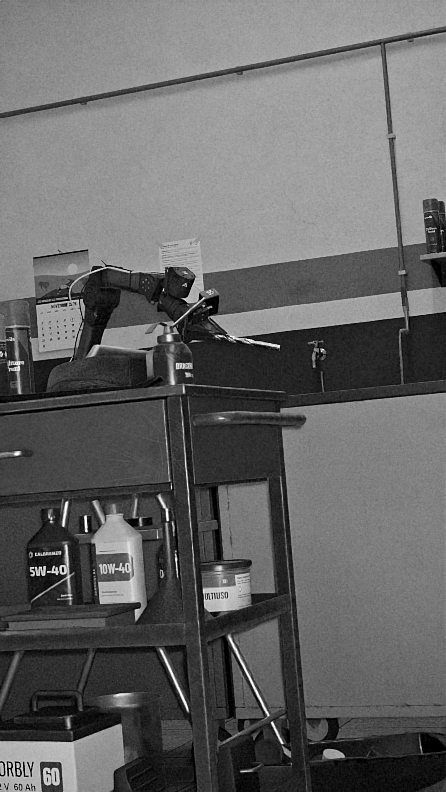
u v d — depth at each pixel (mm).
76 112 6759
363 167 6218
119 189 6663
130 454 2340
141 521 3309
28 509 3765
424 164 6116
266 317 6370
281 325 6343
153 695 2811
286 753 3086
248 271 6409
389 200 6170
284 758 3072
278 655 3492
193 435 2344
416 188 6126
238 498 3542
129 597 2707
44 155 6818
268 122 6390
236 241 6434
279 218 6359
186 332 3639
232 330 6431
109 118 6692
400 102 6163
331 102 6281
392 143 6133
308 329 6294
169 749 4027
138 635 2333
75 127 6759
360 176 6222
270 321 6363
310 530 3469
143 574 2732
